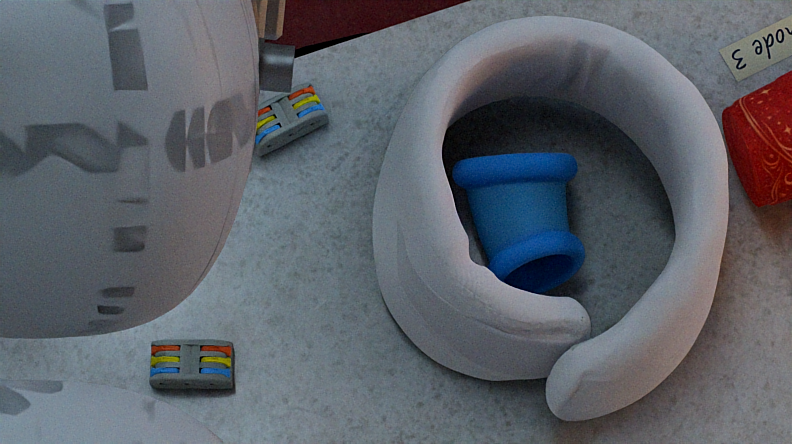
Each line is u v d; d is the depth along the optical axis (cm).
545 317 78.0
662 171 83.3
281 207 86.1
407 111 80.2
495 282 78.0
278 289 84.6
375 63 88.9
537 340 78.6
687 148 78.3
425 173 78.1
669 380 83.1
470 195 82.9
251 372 83.1
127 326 29.9
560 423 82.3
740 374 83.2
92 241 28.0
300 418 82.3
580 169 86.9
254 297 84.4
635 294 84.6
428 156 78.3
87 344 83.5
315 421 82.2
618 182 86.7
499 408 82.5
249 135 30.5
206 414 82.3
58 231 27.7
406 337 83.7
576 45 80.9
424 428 82.2
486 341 79.2
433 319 80.1
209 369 81.6
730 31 89.8
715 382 83.0
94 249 28.0
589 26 80.8
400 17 192.0
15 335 29.7
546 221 81.3
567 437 82.0
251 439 81.9
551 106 88.2
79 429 25.6
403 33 89.6
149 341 83.6
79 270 28.2
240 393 82.7
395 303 82.1
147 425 26.3
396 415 82.4
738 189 86.6
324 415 82.3
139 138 27.7
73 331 29.5
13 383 26.8
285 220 85.8
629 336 77.0
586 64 81.3
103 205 27.8
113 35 27.3
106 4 27.3
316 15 192.0
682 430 82.2
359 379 83.0
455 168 82.9
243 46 30.0
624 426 82.2
